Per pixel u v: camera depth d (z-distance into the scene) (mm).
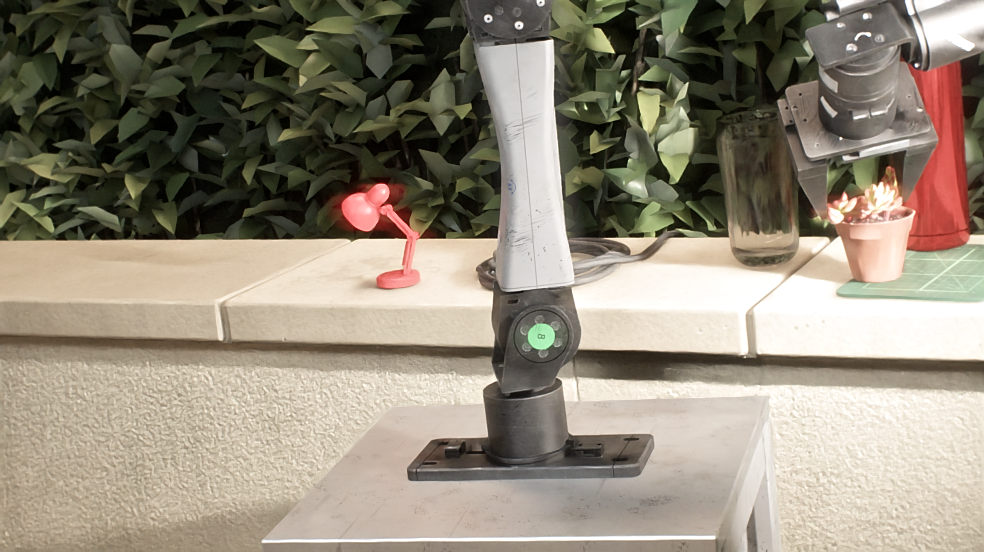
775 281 1614
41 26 2398
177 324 1818
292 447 1831
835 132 1449
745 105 1970
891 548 1561
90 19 2370
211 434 1875
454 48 2264
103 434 1944
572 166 2043
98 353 1917
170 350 1870
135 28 2494
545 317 1380
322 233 2292
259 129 2291
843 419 1549
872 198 1507
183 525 1927
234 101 2366
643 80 2087
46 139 2512
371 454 1511
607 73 2032
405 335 1695
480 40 1335
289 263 1917
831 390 1547
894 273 1538
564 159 2038
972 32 1372
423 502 1385
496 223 2074
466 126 2285
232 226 2374
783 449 1582
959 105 1602
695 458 1410
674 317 1563
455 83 2185
